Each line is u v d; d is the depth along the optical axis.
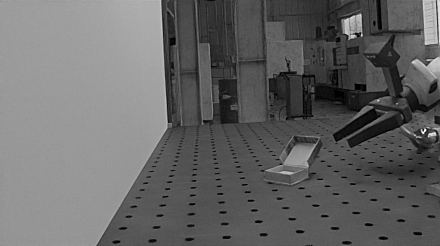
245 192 0.760
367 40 8.601
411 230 0.519
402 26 8.077
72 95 0.478
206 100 5.671
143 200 0.732
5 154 0.299
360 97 8.713
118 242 0.552
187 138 1.408
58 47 0.434
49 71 0.404
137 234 0.572
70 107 0.468
